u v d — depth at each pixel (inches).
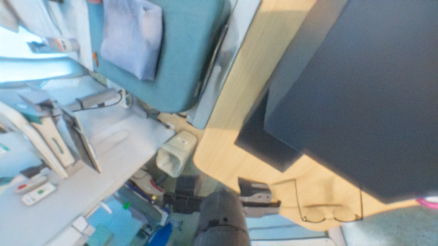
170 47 20.16
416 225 43.50
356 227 54.32
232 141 13.67
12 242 23.68
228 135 13.50
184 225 128.91
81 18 23.49
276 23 7.98
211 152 15.44
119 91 49.48
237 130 12.86
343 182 11.21
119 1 16.91
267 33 8.45
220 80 25.08
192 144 59.28
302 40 3.67
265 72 9.68
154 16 17.09
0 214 25.52
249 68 9.96
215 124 13.45
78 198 32.09
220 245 3.75
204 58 20.32
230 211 5.40
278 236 21.20
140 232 140.61
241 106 11.61
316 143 2.45
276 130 2.66
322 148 2.44
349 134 2.13
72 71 64.32
